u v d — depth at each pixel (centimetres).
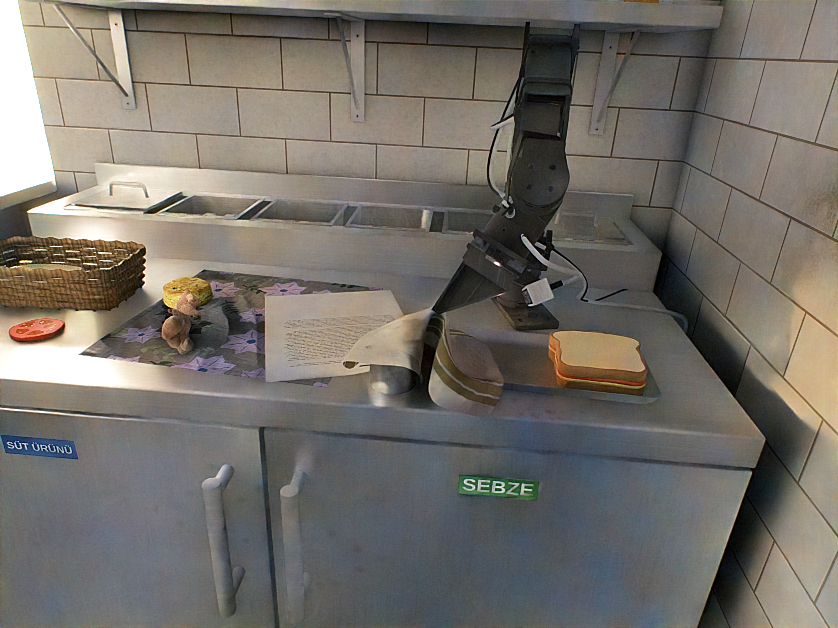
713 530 73.2
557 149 61.4
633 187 125.1
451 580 80.4
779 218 84.2
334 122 124.5
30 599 89.0
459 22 109.4
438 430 70.3
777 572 78.5
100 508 80.0
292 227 109.5
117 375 73.4
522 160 61.9
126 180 131.9
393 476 73.7
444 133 123.6
